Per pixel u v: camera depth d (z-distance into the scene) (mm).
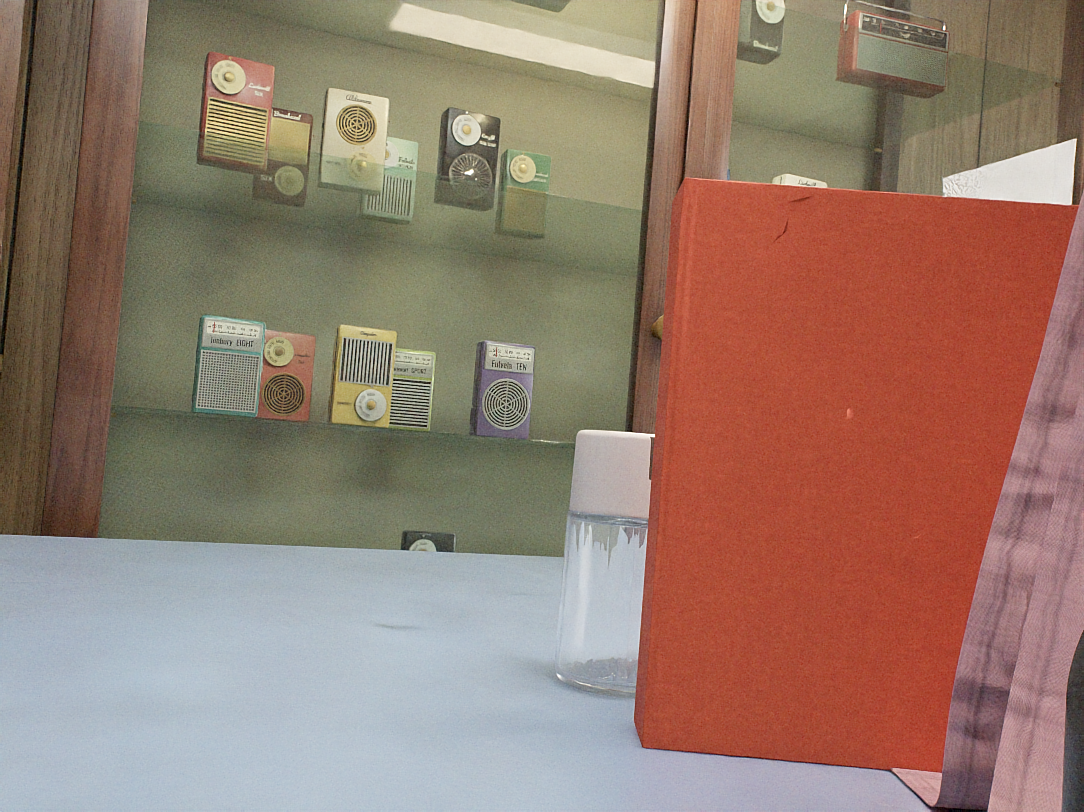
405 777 320
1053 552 304
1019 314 378
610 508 447
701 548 375
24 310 1325
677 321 379
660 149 1141
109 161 940
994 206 380
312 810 286
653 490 399
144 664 440
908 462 376
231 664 451
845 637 373
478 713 401
